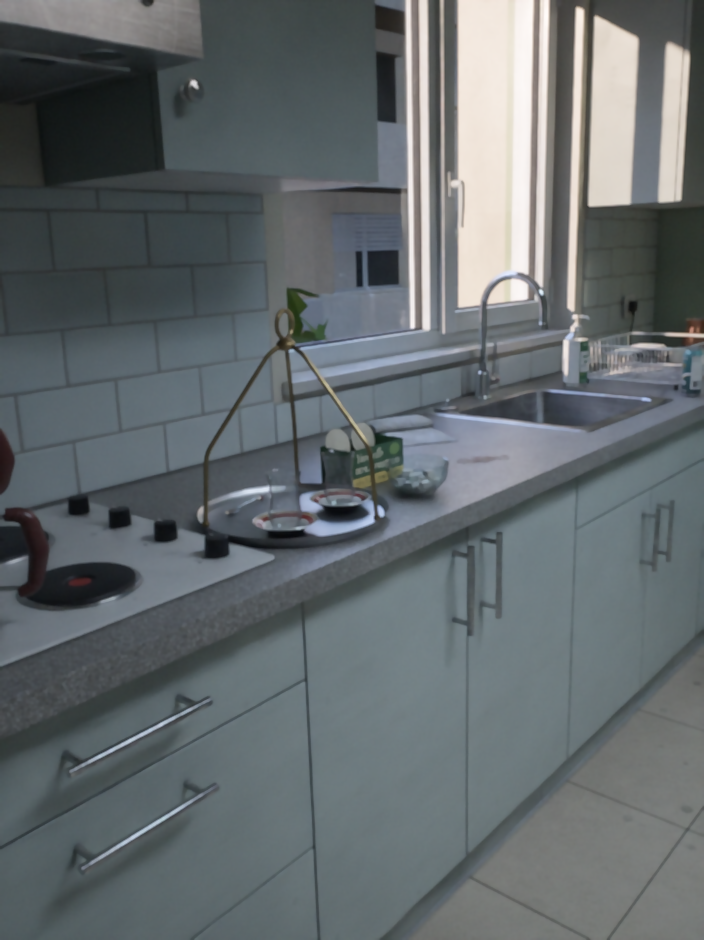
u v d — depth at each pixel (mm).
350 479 1570
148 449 1706
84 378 1576
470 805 1714
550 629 1878
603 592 2070
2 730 867
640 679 2347
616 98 2795
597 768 2264
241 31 1331
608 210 3081
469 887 1857
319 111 1481
